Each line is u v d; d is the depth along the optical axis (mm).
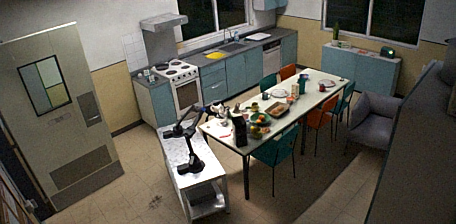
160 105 4322
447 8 3815
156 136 4550
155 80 4242
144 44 4457
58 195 3153
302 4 5789
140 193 3461
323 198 3179
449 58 1409
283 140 2951
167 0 4470
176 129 3391
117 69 4279
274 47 5854
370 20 4933
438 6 3901
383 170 1493
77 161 3225
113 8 3911
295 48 6324
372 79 4954
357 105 3559
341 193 3214
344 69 5320
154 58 4669
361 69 5046
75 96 2985
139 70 4534
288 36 5997
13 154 2655
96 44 3919
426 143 1244
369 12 4883
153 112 4326
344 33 5442
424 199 1350
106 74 4178
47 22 3353
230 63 5067
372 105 3767
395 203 1501
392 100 3631
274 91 3974
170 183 3593
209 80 4854
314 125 3696
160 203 3301
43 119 2794
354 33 5280
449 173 1202
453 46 1360
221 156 4004
